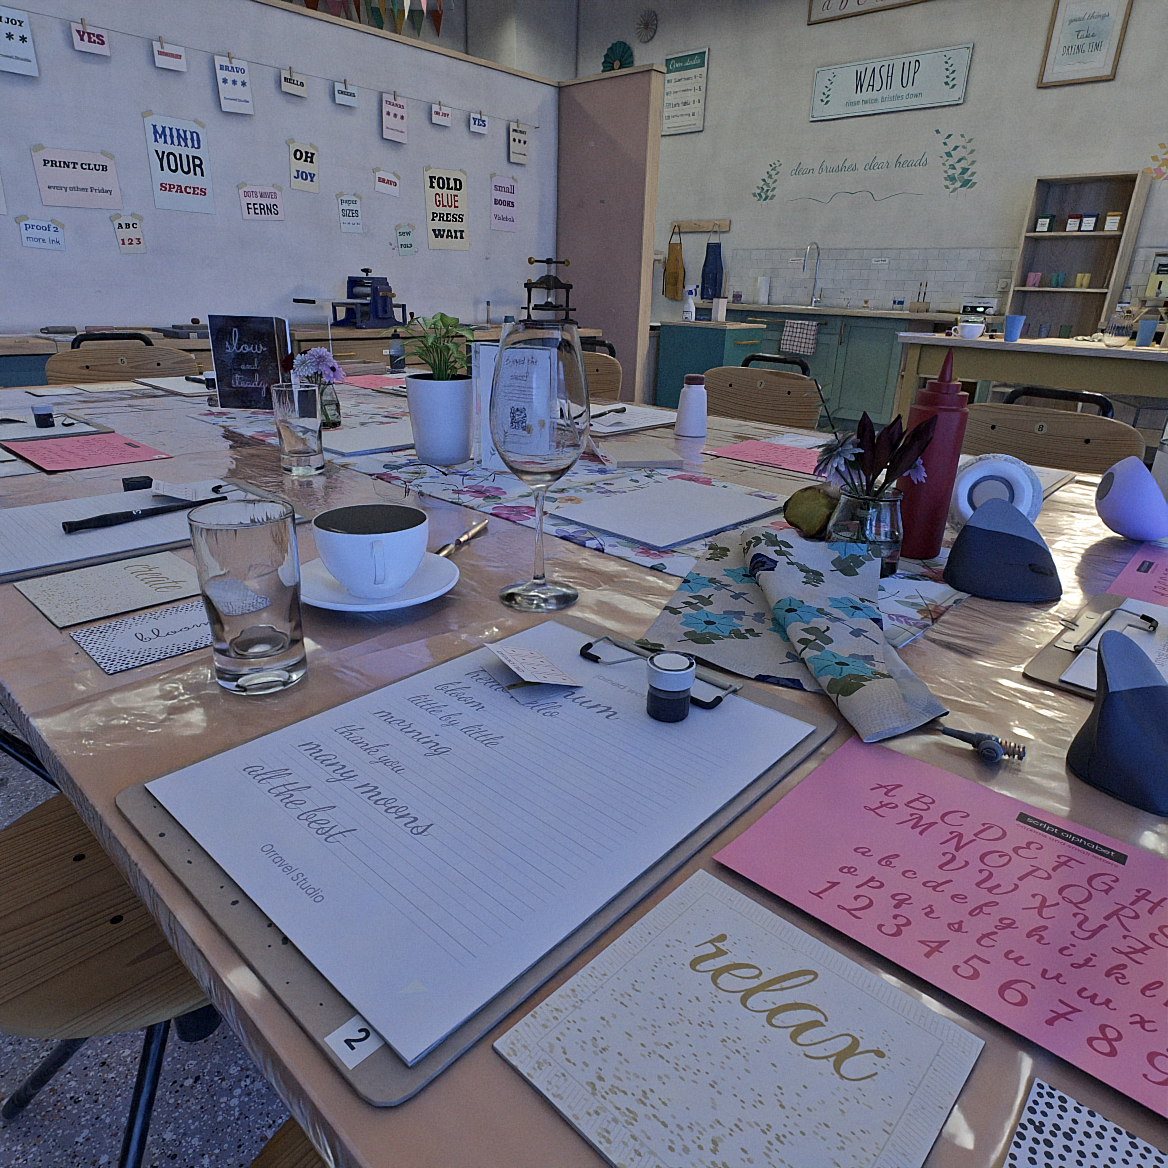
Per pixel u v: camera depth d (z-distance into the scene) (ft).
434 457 3.735
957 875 1.206
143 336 7.383
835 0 19.473
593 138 15.664
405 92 13.586
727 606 2.202
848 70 19.633
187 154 11.401
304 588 2.121
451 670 1.755
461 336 13.624
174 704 1.616
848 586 2.310
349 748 1.452
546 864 1.178
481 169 15.123
